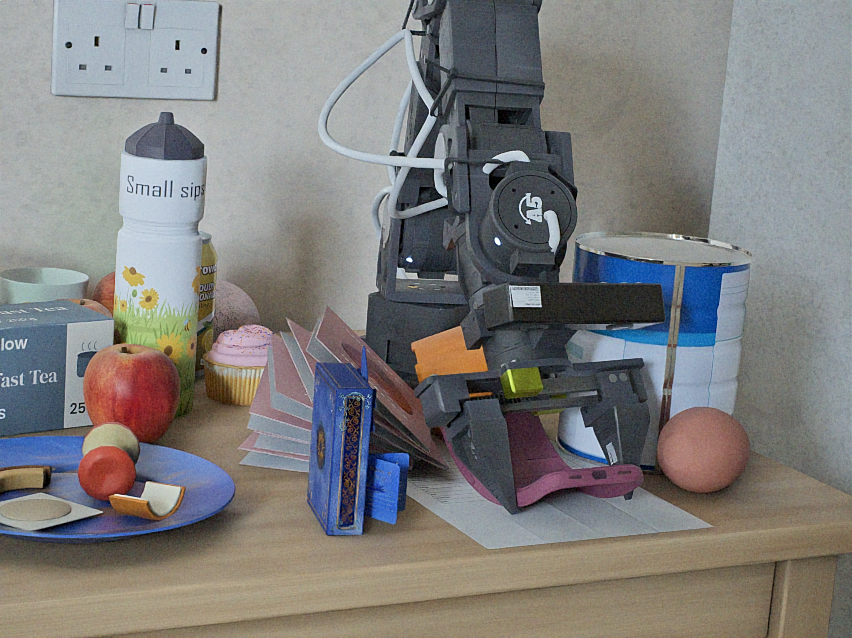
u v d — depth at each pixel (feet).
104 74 4.992
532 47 4.172
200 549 3.407
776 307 5.553
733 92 5.718
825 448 5.363
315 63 5.307
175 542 3.435
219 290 4.983
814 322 5.393
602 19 5.725
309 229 5.414
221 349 4.466
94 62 4.971
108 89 5.007
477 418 3.731
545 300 3.667
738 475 3.984
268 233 5.355
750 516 3.878
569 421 4.248
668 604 3.878
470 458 3.768
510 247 3.705
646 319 3.799
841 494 4.097
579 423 4.211
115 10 4.968
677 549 3.704
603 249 4.229
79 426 4.166
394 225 4.743
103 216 5.111
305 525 3.593
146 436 4.014
